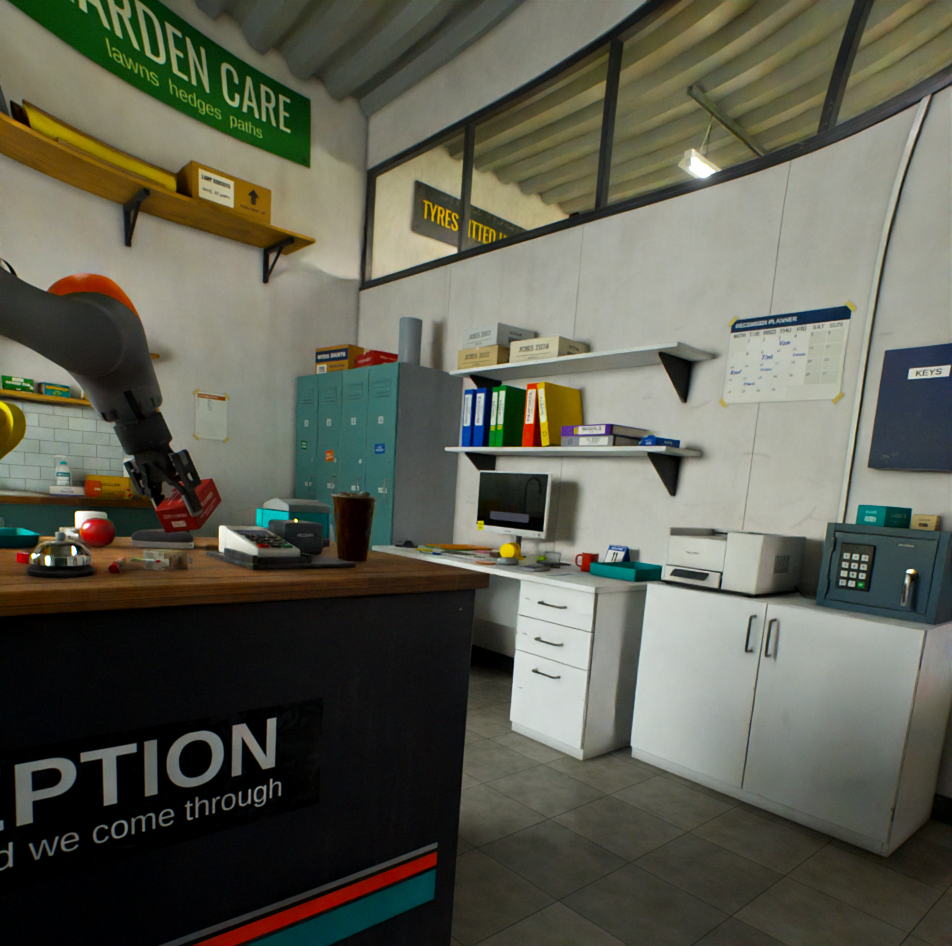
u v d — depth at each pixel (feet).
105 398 3.273
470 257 13.779
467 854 6.733
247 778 3.732
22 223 12.253
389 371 13.264
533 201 20.044
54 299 2.970
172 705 3.393
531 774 8.743
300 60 14.522
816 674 7.623
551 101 15.214
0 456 8.749
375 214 16.723
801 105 14.912
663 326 10.636
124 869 3.363
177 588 3.180
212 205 12.929
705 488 10.263
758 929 5.850
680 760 8.966
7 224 12.140
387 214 16.941
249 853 3.819
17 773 2.979
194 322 14.353
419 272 14.990
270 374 15.643
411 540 13.928
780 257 9.242
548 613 9.540
